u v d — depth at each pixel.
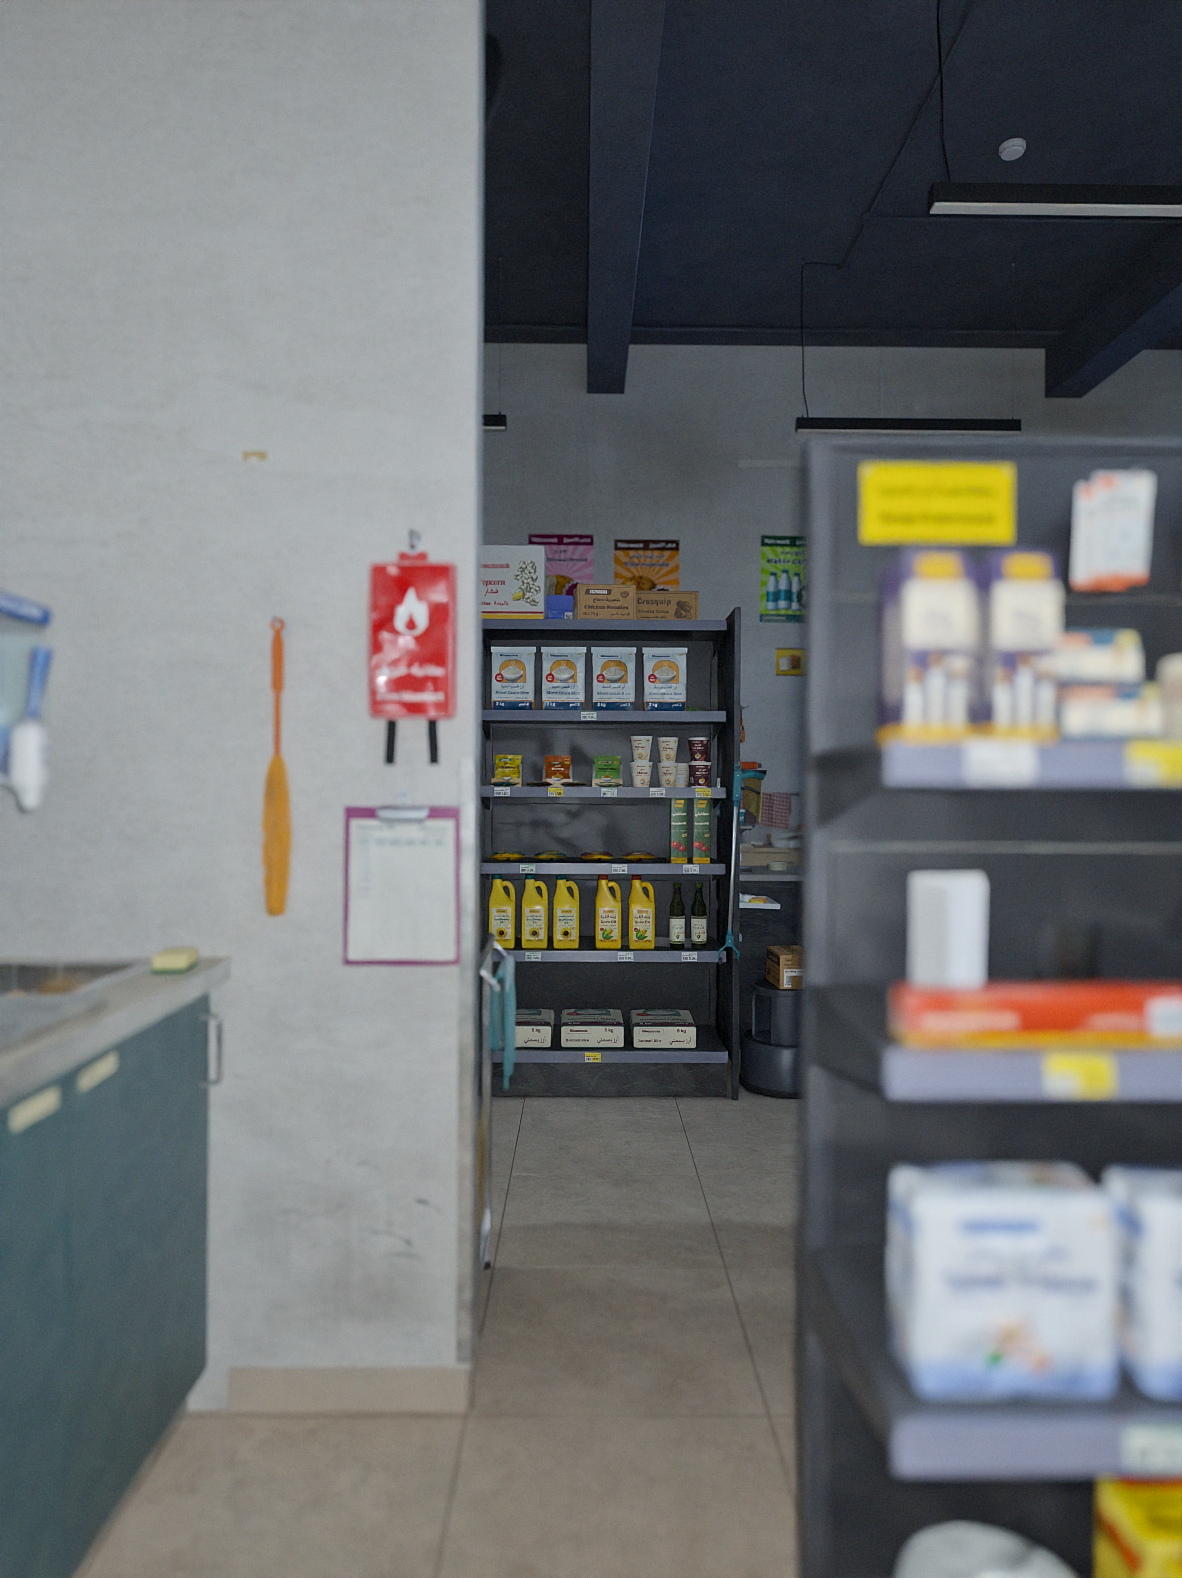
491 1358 2.129
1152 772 0.971
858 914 1.310
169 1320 1.737
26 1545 1.291
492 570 4.416
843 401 6.304
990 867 1.313
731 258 5.258
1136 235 5.020
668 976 4.354
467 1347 1.954
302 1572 1.548
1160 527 1.316
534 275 5.443
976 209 3.215
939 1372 0.983
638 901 3.985
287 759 1.954
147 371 1.953
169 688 1.952
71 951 1.949
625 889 4.353
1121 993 1.016
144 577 1.952
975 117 4.143
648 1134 3.505
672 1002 4.354
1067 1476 1.312
